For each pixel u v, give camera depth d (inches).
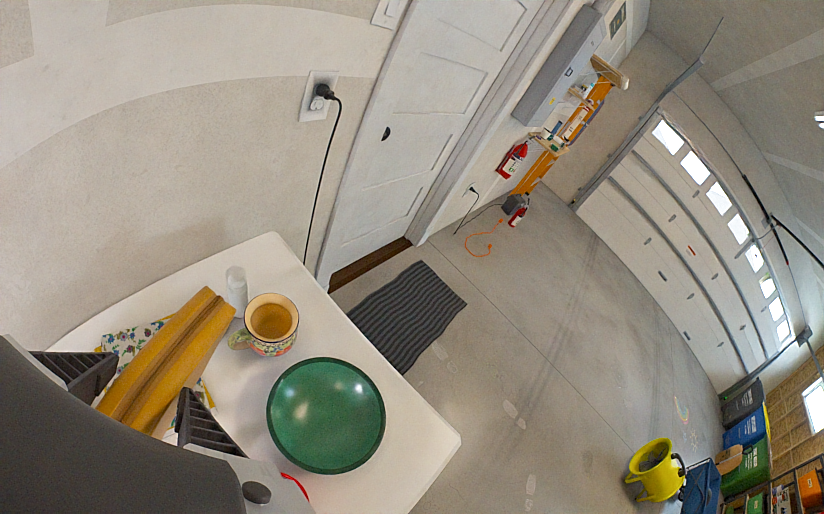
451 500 43.99
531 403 64.79
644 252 143.40
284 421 14.70
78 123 7.64
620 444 66.95
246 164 22.15
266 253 22.17
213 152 18.60
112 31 5.67
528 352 74.98
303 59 18.21
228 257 20.40
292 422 15.15
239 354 16.72
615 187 141.31
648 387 90.39
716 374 126.06
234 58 14.12
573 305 98.97
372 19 18.89
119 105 9.74
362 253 69.11
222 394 14.74
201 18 10.02
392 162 48.86
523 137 81.42
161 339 3.96
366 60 22.60
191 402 3.55
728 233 102.33
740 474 60.19
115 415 2.47
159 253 20.37
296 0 13.54
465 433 53.90
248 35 13.46
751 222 88.43
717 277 114.48
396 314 65.18
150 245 18.98
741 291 102.43
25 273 7.48
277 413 14.47
